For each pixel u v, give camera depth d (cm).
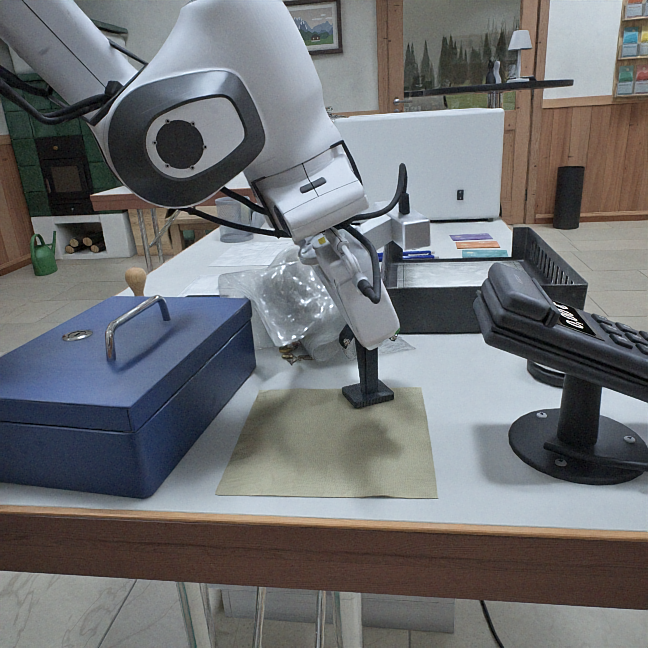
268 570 43.0
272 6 40.0
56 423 43.1
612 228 444.6
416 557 40.6
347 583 42.4
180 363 47.9
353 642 51.9
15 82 44.6
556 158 457.6
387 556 40.9
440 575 40.9
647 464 40.7
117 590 130.2
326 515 41.1
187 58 39.1
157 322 57.5
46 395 43.3
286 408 56.0
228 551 42.8
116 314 60.7
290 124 42.4
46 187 439.9
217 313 59.0
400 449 48.1
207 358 52.9
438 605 112.2
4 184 426.7
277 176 43.9
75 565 45.6
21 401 43.1
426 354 66.4
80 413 42.1
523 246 99.6
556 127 449.2
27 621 123.6
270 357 68.4
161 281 104.0
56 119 42.0
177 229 348.5
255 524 41.1
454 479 44.1
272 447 49.6
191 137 38.7
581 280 69.2
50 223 451.1
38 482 46.0
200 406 51.8
